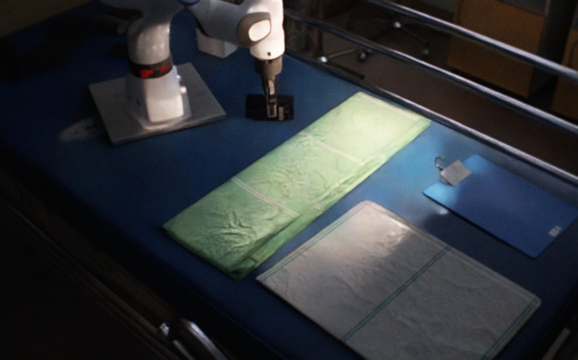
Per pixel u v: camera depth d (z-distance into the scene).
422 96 3.457
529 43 3.173
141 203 1.669
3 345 2.219
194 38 2.331
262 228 1.583
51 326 2.290
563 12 3.224
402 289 1.449
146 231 1.590
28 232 1.838
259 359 1.379
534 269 1.505
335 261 1.512
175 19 2.445
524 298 1.429
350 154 1.806
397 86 3.528
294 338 1.357
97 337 2.261
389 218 1.623
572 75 1.669
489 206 1.666
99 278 1.657
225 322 1.410
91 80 2.111
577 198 1.698
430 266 1.502
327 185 1.706
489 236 1.589
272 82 1.860
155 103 1.865
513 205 1.669
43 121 1.941
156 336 1.535
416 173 1.770
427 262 1.512
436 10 4.069
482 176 1.757
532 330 1.372
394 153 1.828
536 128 3.253
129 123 1.896
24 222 1.815
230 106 2.000
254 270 1.498
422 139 1.889
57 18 2.452
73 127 1.917
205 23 1.750
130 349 2.226
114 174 1.752
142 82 1.879
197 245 1.543
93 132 1.896
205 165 1.786
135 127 1.881
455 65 3.518
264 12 1.727
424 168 1.787
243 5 1.717
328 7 4.070
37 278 2.427
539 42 3.136
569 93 3.133
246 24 1.690
